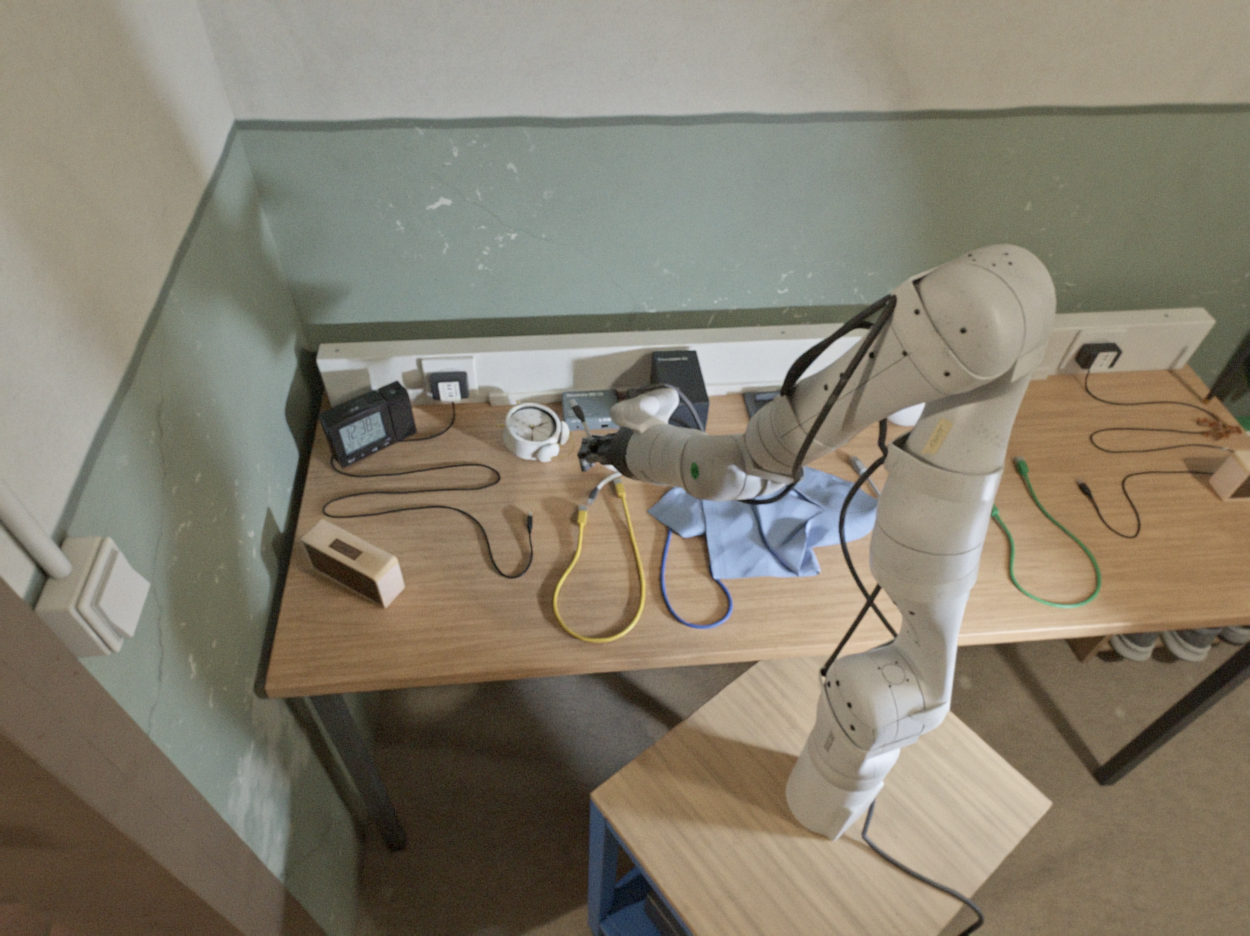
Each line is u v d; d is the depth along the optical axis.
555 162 1.209
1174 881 1.642
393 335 1.412
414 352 1.327
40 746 0.620
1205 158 1.319
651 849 1.015
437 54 1.083
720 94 1.160
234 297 1.078
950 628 0.756
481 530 1.229
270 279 1.231
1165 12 1.142
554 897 1.583
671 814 1.044
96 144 0.756
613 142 1.196
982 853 1.026
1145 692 1.914
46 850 0.744
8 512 0.581
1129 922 1.590
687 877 0.996
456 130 1.160
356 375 1.339
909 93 1.188
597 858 1.203
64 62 0.713
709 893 0.985
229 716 0.988
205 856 0.894
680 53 1.113
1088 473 1.345
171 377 0.880
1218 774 1.791
